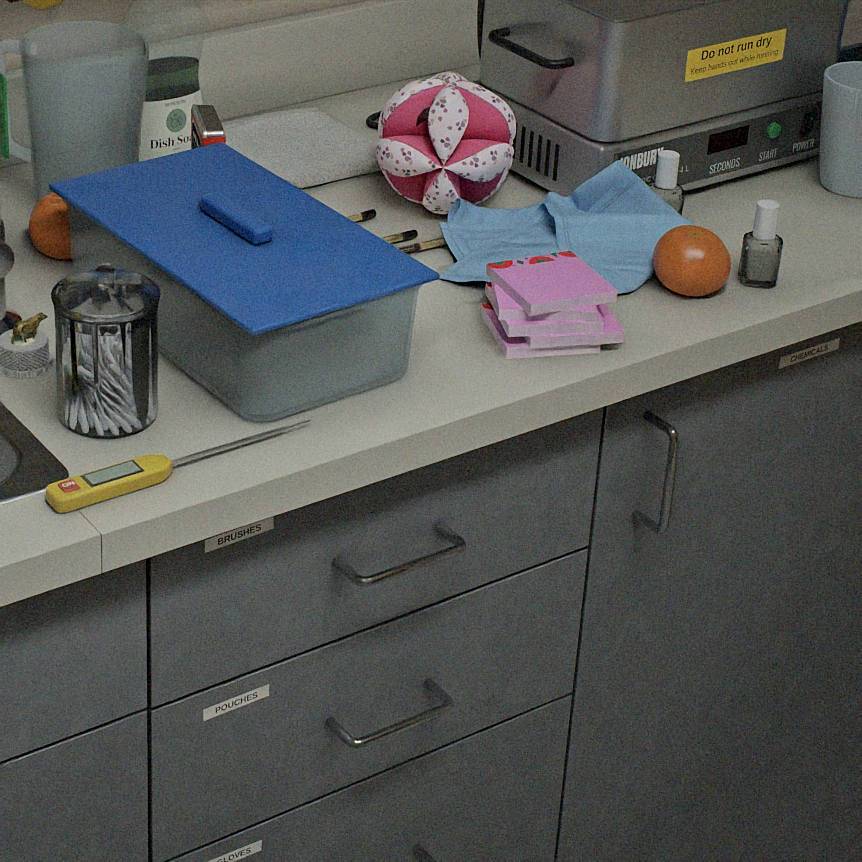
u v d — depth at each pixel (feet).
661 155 5.761
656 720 5.962
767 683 6.199
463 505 5.136
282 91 6.670
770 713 6.274
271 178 5.431
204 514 4.558
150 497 4.553
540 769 5.752
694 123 5.960
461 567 5.226
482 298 5.459
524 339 5.185
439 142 5.721
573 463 5.301
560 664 5.610
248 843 5.207
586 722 5.781
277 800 5.201
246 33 6.501
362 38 6.761
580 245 5.642
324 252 5.024
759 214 5.465
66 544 4.381
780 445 5.755
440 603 5.242
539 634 5.508
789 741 6.396
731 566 5.859
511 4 5.989
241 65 6.540
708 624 5.911
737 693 6.133
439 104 5.732
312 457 4.715
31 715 4.631
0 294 5.195
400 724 5.161
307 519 4.858
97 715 4.742
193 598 4.759
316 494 4.723
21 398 4.946
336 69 6.754
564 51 5.825
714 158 6.049
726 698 6.112
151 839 5.012
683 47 5.793
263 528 4.789
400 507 5.015
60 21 6.194
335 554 4.957
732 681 6.094
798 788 6.536
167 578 4.689
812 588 6.126
